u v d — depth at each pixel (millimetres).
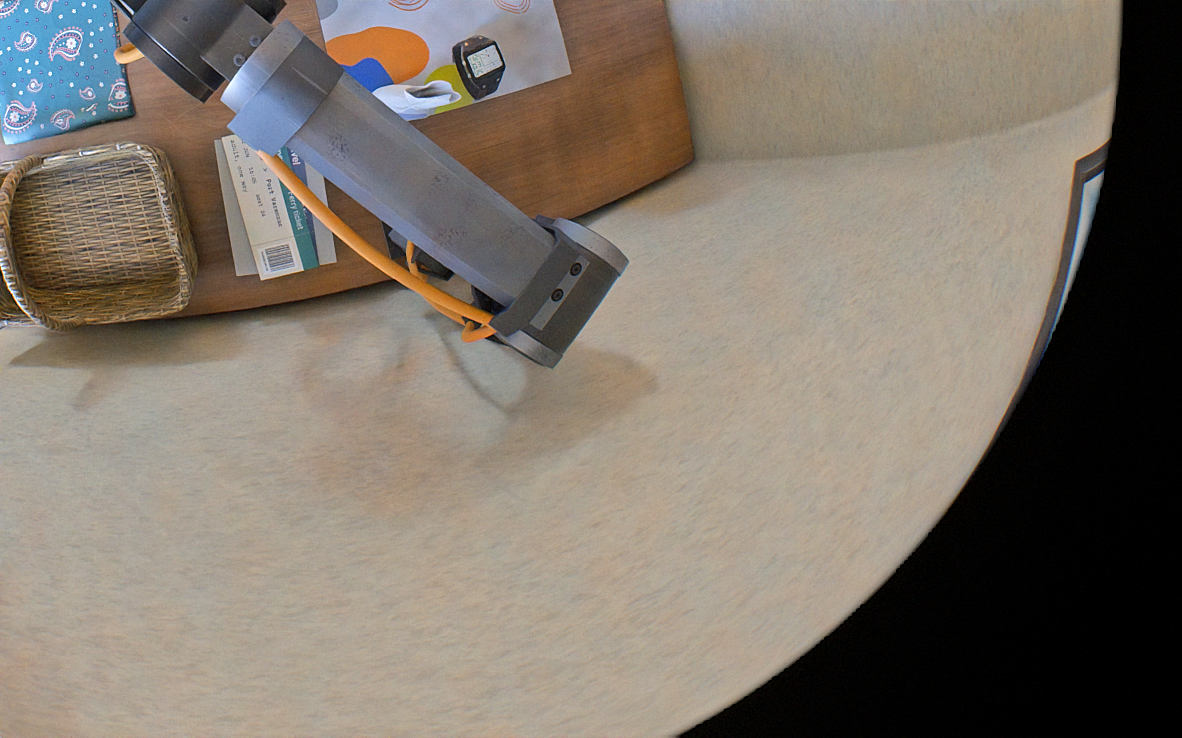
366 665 77
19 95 687
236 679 70
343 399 374
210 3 261
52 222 642
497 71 641
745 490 93
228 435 332
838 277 206
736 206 468
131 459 292
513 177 682
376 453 276
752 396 162
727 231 418
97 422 356
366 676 69
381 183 256
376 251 255
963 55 188
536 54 720
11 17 712
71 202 651
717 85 661
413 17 729
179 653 86
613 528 124
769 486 83
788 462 89
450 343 440
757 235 367
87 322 505
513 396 305
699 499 110
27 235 635
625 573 87
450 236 252
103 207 651
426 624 100
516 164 687
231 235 629
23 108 682
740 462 116
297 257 622
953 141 192
